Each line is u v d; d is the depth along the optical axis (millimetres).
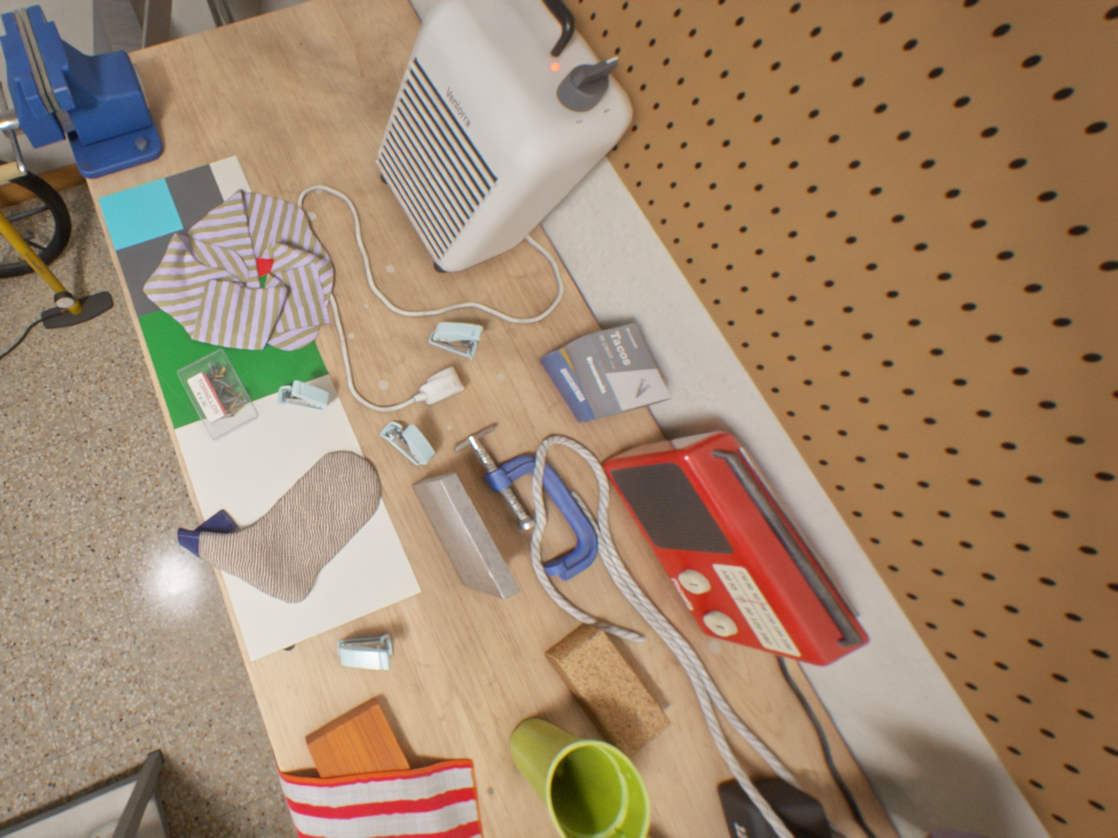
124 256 599
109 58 586
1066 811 334
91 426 1445
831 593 394
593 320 578
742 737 469
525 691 479
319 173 630
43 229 1614
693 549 454
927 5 276
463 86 418
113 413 1455
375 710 459
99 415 1454
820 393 388
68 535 1367
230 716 1253
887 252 325
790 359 399
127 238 606
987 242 284
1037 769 341
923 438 339
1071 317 266
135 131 630
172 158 637
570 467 534
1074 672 309
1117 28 227
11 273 1531
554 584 504
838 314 360
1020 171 265
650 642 490
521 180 409
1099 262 252
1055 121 250
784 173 362
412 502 525
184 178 627
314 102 659
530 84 389
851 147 324
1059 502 292
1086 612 296
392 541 514
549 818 452
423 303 584
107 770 1223
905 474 355
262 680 482
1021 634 326
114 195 621
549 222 617
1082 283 259
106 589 1331
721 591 443
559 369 538
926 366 326
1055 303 269
